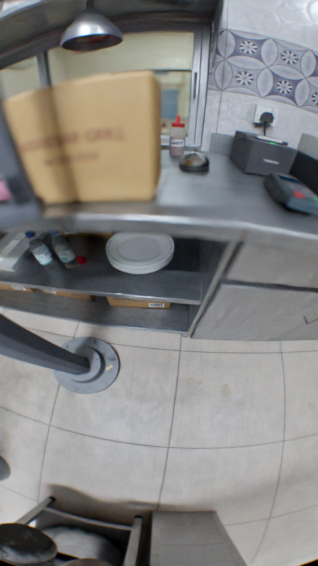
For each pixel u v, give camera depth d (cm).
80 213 31.8
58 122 20.2
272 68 28.4
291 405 74.1
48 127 20.7
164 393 84.4
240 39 20.5
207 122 54.4
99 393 83.5
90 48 24.0
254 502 36.4
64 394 81.5
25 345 39.5
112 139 23.5
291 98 37.2
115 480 50.9
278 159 42.0
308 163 42.6
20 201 21.0
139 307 98.7
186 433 69.7
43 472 48.7
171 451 63.2
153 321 94.3
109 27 14.1
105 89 16.1
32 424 67.6
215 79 37.8
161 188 38.2
